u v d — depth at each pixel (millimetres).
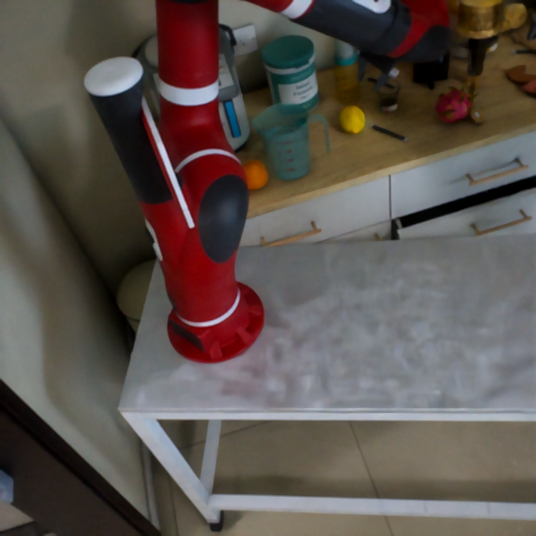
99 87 804
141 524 1647
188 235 1023
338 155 1472
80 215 1896
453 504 1529
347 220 1516
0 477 1196
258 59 1654
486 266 1255
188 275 1067
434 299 1226
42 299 1464
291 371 1178
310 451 1897
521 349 1124
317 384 1151
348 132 1498
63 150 1712
